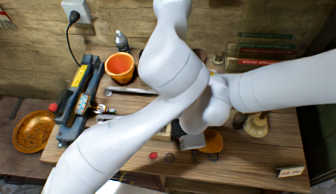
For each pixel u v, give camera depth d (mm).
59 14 910
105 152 358
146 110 398
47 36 1028
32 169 1130
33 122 1256
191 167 720
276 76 315
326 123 785
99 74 899
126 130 372
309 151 880
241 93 367
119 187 731
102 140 362
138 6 824
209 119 432
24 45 1103
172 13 479
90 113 842
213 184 1034
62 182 364
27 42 1080
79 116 797
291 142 744
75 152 366
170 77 334
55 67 1230
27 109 1314
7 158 1167
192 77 346
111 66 870
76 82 800
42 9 898
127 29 928
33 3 876
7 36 1062
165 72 328
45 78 1337
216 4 781
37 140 1206
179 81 340
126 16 872
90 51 1005
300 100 297
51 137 800
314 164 837
